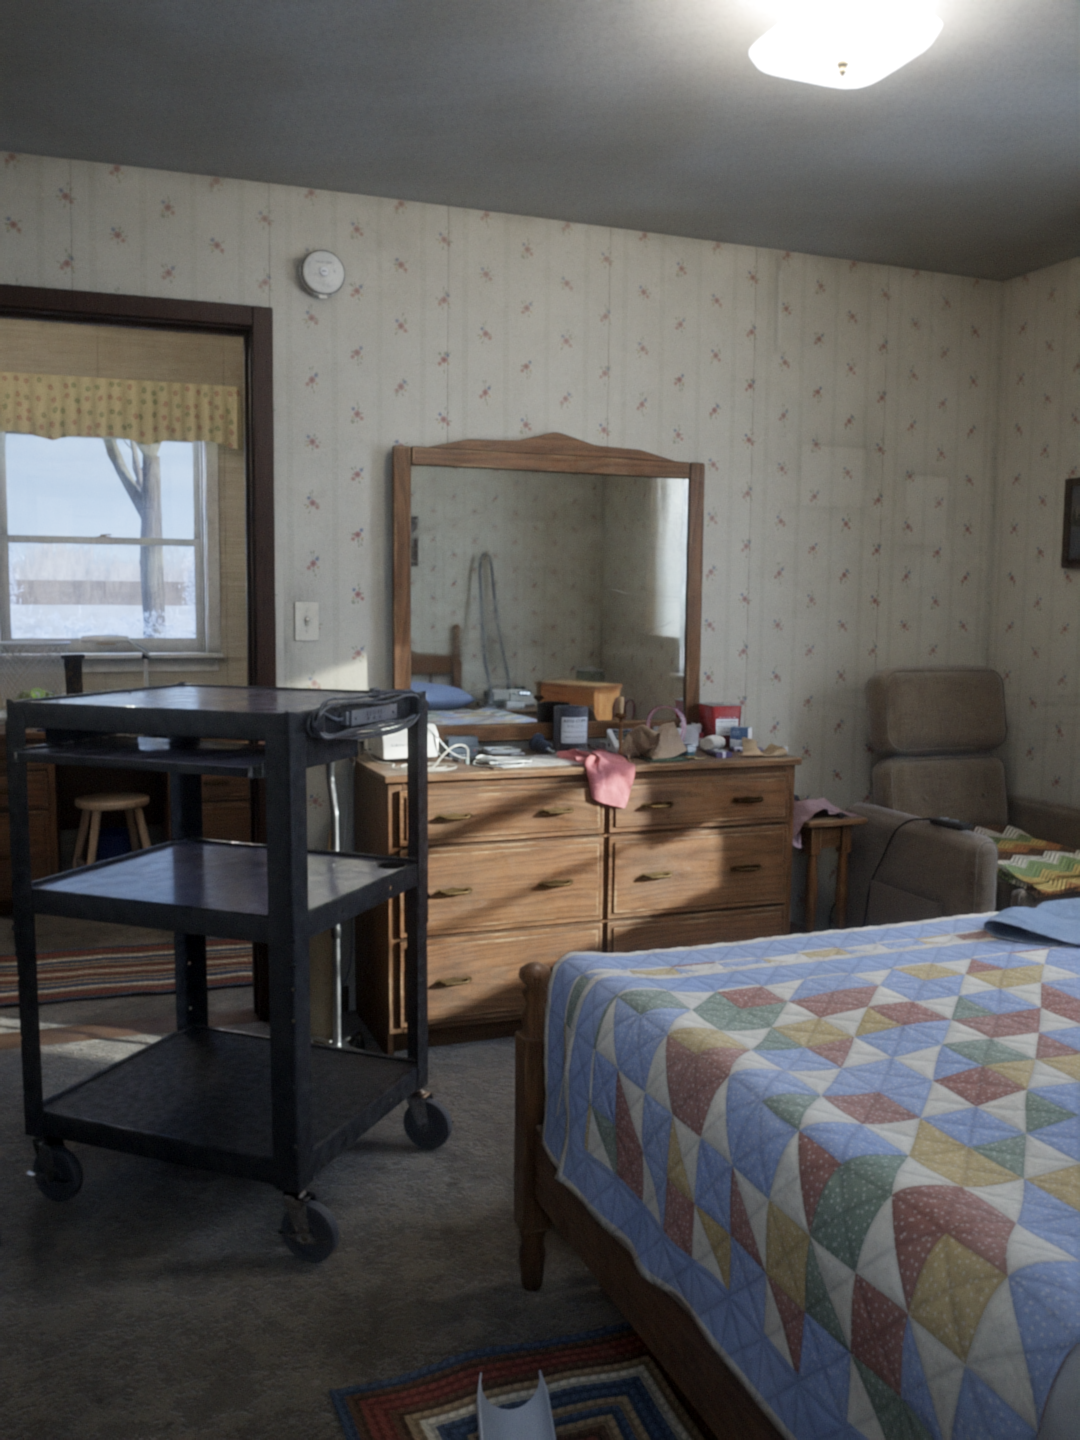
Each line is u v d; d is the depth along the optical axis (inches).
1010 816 162.22
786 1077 59.59
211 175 129.63
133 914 91.38
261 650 136.56
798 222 144.01
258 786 138.12
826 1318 49.19
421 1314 83.08
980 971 77.62
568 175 129.04
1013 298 166.95
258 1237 92.95
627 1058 67.64
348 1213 96.87
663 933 138.55
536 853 131.78
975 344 168.28
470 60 101.39
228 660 213.67
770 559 159.85
